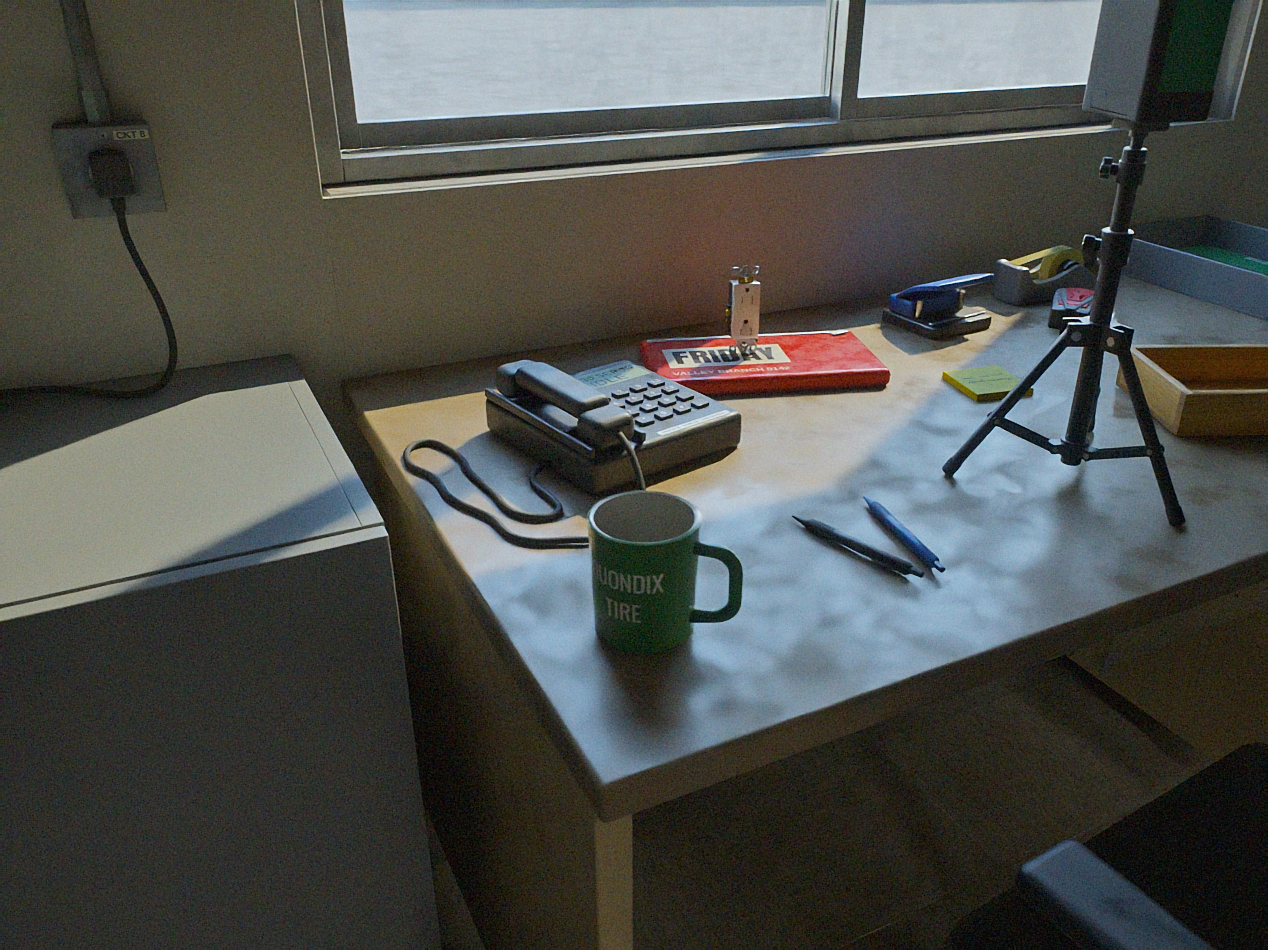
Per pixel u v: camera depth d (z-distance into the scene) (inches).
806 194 56.29
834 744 69.63
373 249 46.87
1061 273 60.12
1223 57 69.13
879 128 59.58
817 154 56.32
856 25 56.47
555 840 33.29
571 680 28.87
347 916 38.67
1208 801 39.74
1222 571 34.50
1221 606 37.73
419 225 47.37
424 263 48.20
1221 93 69.75
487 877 45.15
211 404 41.78
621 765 25.90
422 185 47.59
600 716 27.54
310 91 45.20
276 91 42.44
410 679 53.01
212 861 34.93
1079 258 60.90
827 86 58.89
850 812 64.17
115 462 37.05
